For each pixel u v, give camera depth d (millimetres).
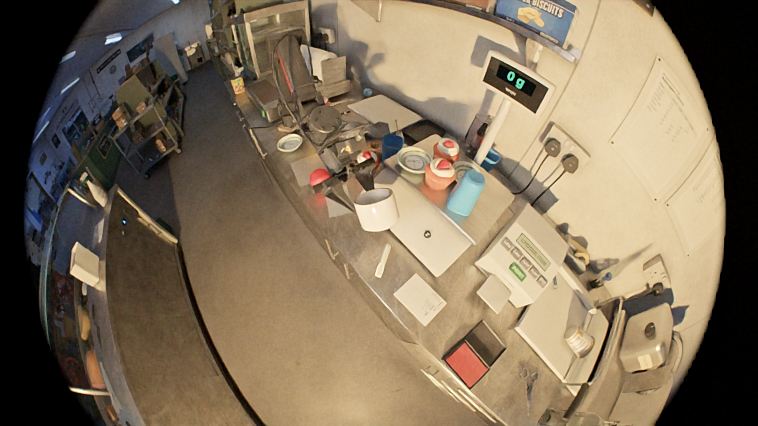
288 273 1367
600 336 345
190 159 1955
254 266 1370
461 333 423
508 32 375
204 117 2483
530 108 357
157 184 1737
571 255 499
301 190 616
